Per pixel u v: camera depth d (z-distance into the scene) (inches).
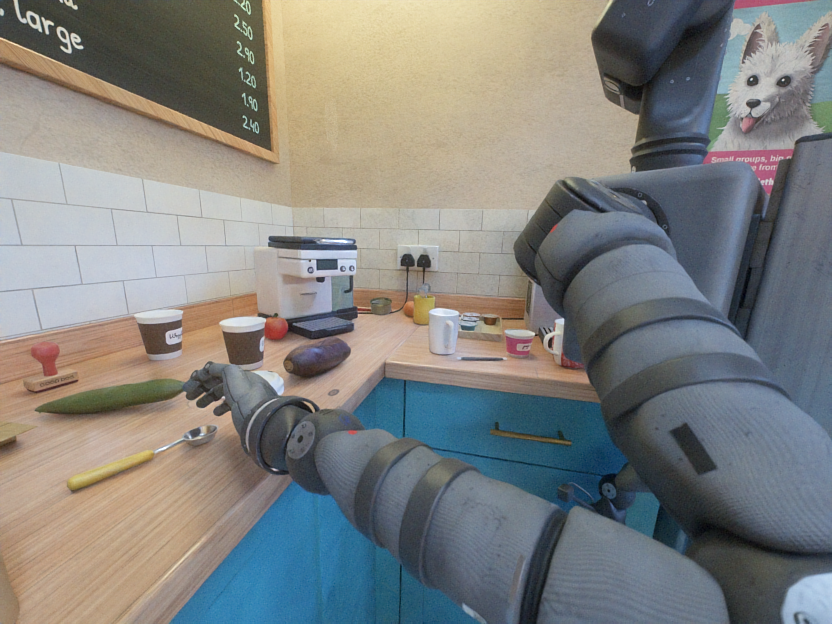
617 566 4.71
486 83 42.33
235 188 40.42
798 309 11.65
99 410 18.44
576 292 9.08
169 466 14.52
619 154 40.80
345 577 26.80
